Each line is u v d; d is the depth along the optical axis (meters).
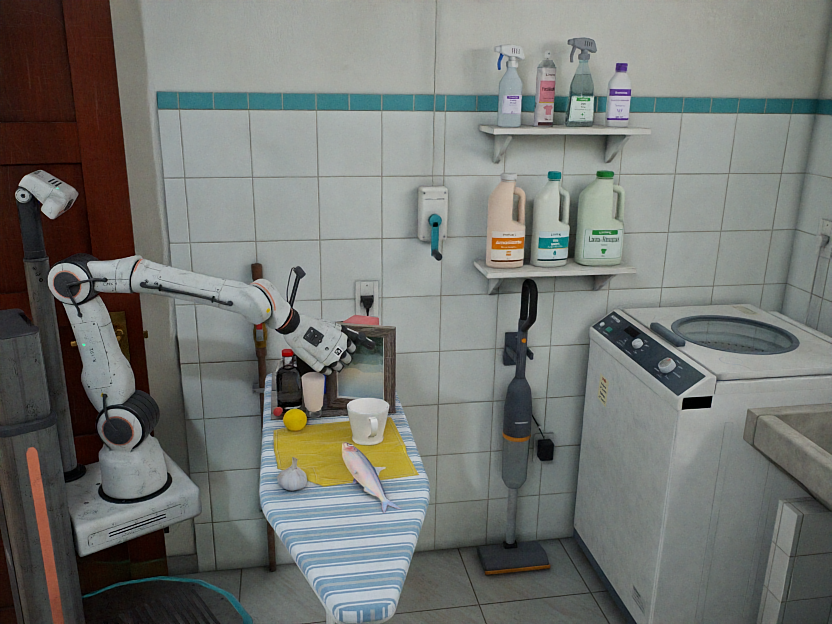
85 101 1.851
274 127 2.242
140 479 1.752
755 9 2.398
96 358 1.691
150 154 2.212
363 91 2.263
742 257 2.652
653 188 2.514
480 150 2.372
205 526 2.602
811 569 2.079
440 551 2.791
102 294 1.997
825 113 2.484
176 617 2.057
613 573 2.487
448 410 2.631
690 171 2.518
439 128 2.329
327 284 2.417
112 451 1.745
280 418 1.852
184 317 2.368
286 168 2.284
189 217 2.278
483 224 2.448
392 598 1.227
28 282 1.698
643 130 2.268
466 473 2.722
